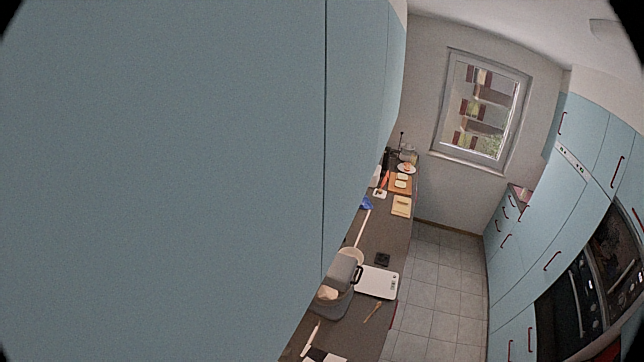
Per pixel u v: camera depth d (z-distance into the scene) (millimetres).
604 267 313
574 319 463
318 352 789
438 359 1326
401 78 1415
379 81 603
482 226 2307
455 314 1650
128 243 86
